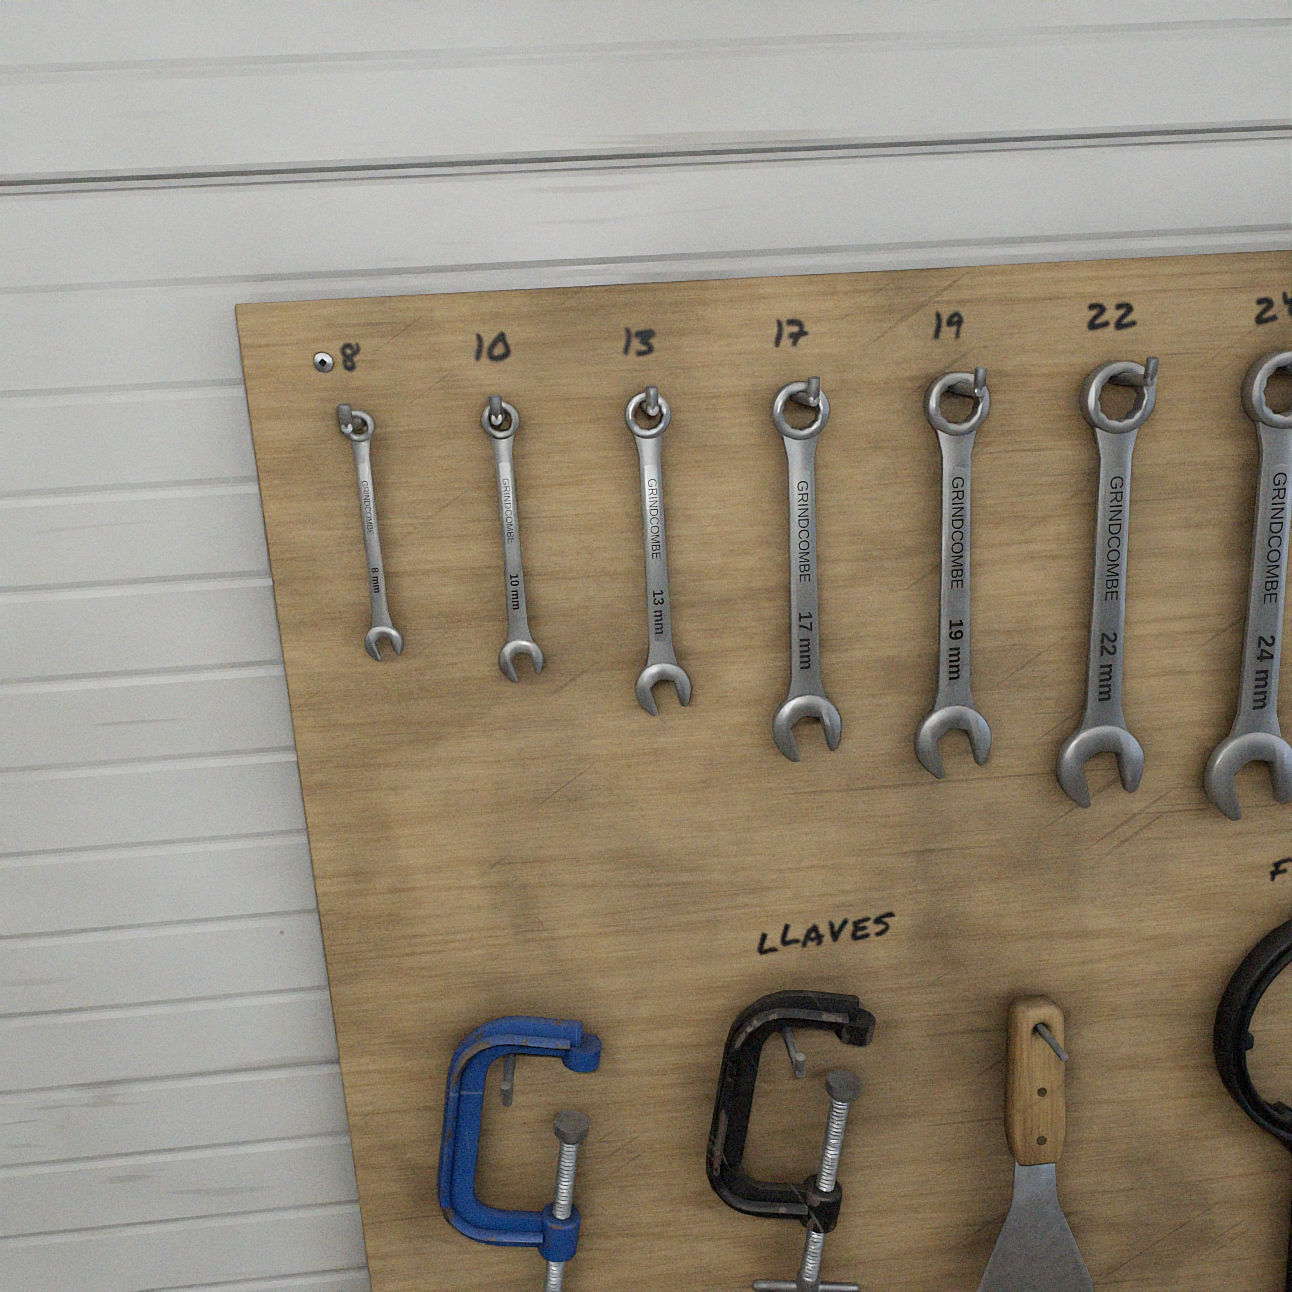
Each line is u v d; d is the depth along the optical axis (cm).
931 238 61.0
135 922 66.8
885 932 68.5
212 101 56.5
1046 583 64.0
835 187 59.9
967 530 61.7
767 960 68.4
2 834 64.8
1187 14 59.3
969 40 58.8
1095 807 67.7
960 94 59.3
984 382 56.4
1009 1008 69.5
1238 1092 71.2
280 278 58.9
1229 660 66.1
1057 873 68.6
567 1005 68.0
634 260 60.1
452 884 65.5
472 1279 72.2
